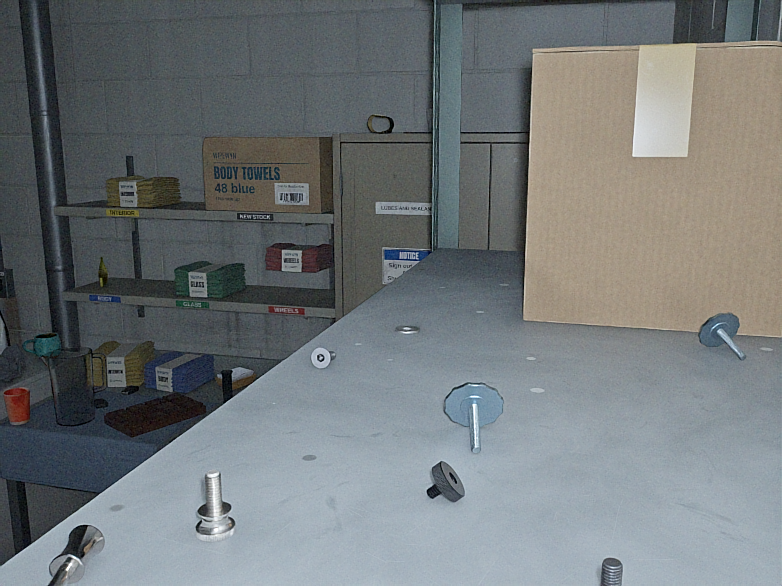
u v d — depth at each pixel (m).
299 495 0.385
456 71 1.166
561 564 0.323
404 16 2.442
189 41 2.659
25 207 2.990
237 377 2.715
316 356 0.594
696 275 0.690
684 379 0.566
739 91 0.649
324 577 0.313
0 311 3.052
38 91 2.740
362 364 0.604
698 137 0.666
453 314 0.772
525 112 2.403
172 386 2.688
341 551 0.333
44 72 2.736
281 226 2.710
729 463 0.421
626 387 0.548
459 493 0.370
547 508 0.371
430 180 2.060
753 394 0.533
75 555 0.306
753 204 0.664
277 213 2.377
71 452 2.303
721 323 0.637
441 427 0.474
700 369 0.590
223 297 2.552
